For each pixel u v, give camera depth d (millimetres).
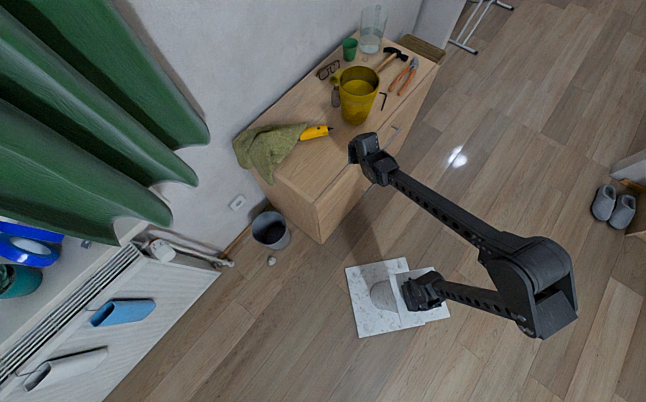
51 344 694
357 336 1338
